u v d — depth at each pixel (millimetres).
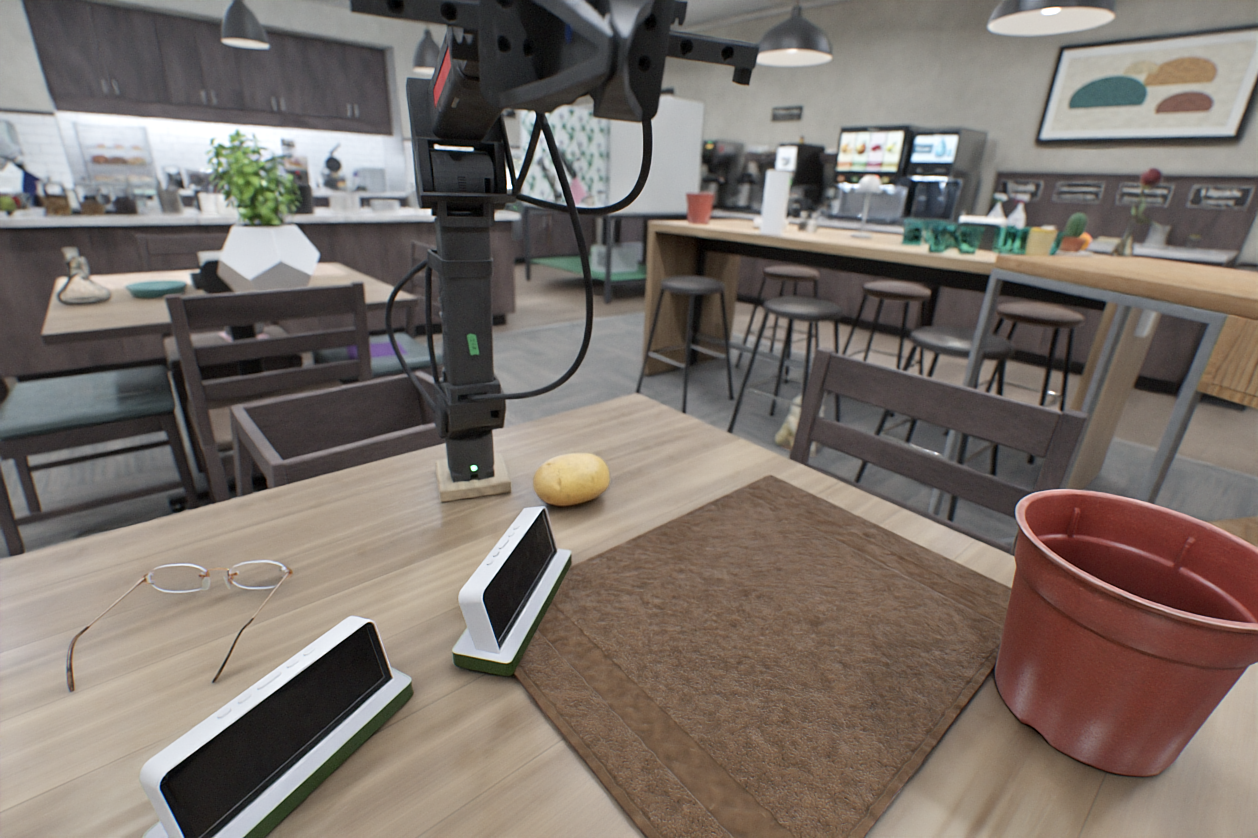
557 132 6384
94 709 442
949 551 680
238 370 2244
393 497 744
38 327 2910
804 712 460
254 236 1642
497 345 4132
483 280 638
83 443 1657
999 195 4439
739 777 407
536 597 549
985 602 591
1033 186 4359
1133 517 480
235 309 1379
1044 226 4329
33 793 383
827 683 487
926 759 430
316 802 384
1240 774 428
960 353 1989
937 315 4538
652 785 400
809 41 2669
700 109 5593
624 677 485
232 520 683
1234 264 3680
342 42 6513
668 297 3508
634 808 384
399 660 498
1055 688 427
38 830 362
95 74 5374
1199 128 3649
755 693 475
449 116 510
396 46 6645
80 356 3045
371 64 6774
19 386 1800
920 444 2803
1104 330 1838
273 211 1669
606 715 450
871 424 3016
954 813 393
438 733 435
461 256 616
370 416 1230
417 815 379
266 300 1412
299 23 6013
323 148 7079
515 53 235
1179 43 3636
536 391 639
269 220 1646
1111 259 1599
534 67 239
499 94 241
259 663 489
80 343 3030
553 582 571
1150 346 3616
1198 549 451
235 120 6148
